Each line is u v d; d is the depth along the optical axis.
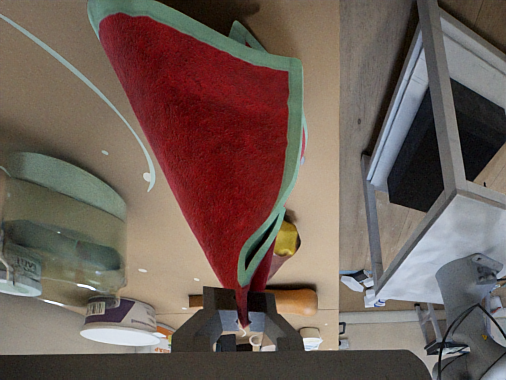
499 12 0.633
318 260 0.411
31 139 0.206
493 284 0.751
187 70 0.128
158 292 0.457
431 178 0.821
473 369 0.678
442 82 0.512
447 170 0.501
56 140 0.208
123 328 0.446
